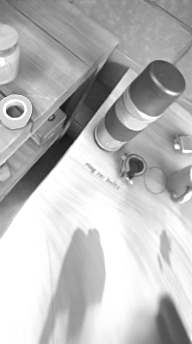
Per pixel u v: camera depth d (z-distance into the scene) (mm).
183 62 577
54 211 323
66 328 287
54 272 293
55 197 342
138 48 634
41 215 313
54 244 301
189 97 625
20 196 878
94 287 302
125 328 306
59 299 289
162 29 561
